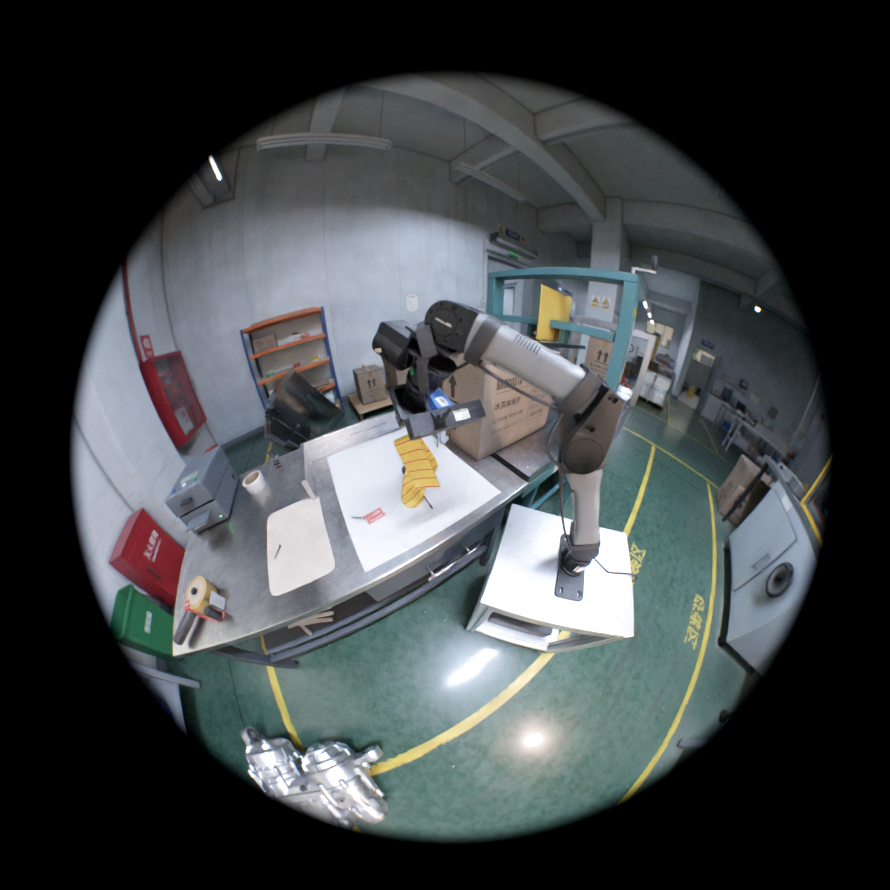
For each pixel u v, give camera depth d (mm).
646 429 2438
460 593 938
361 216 1558
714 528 917
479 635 758
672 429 2534
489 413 663
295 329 2038
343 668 577
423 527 532
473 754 290
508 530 541
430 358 263
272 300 1617
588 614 330
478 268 3044
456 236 2443
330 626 576
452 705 489
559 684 510
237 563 366
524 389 716
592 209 1572
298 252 1444
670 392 5328
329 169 789
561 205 2175
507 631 663
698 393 6660
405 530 523
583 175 969
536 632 594
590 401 206
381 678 571
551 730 334
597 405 194
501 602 385
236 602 279
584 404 211
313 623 566
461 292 3185
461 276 2986
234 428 2035
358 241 1797
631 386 4416
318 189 957
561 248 3688
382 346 274
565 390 216
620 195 1108
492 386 607
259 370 1955
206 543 378
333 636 555
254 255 1095
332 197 1148
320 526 515
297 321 1996
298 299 1837
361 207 1458
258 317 1612
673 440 2207
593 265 2568
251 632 238
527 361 216
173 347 875
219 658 349
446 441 835
